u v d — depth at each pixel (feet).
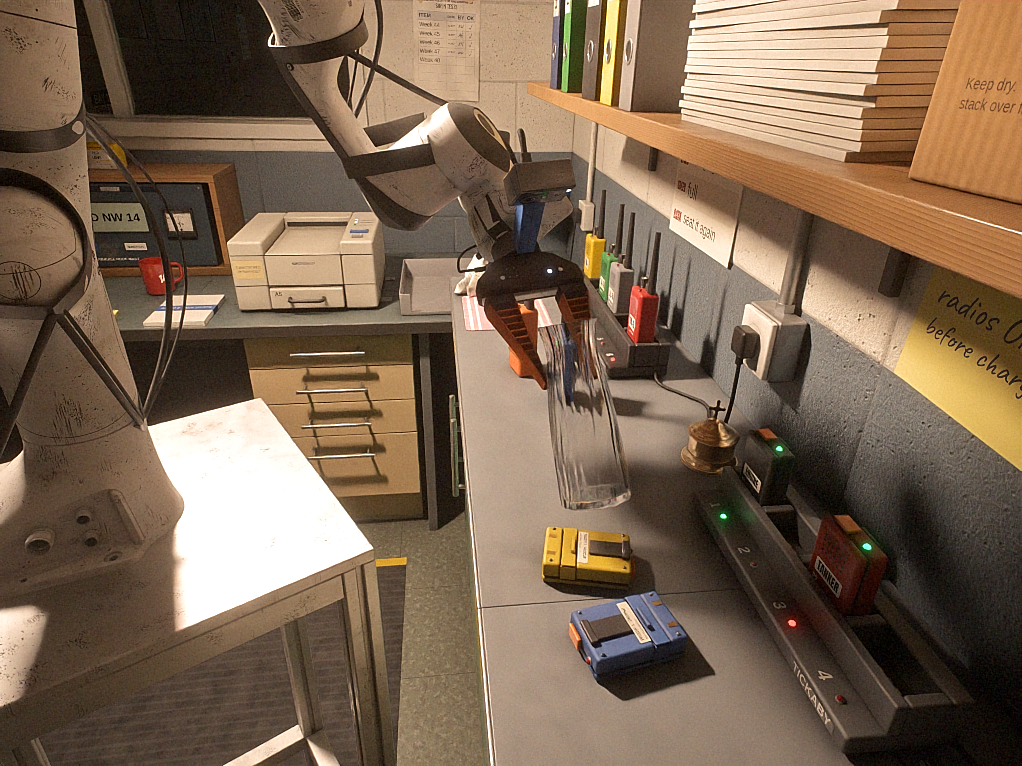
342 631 2.625
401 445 6.549
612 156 5.823
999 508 1.917
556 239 7.951
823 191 1.200
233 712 5.111
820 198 1.210
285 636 4.024
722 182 3.607
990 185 0.976
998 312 1.884
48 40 1.799
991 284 0.851
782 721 1.869
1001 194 0.960
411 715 5.100
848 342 2.584
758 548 2.395
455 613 6.015
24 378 1.738
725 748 1.793
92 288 1.959
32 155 1.981
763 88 1.639
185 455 2.961
